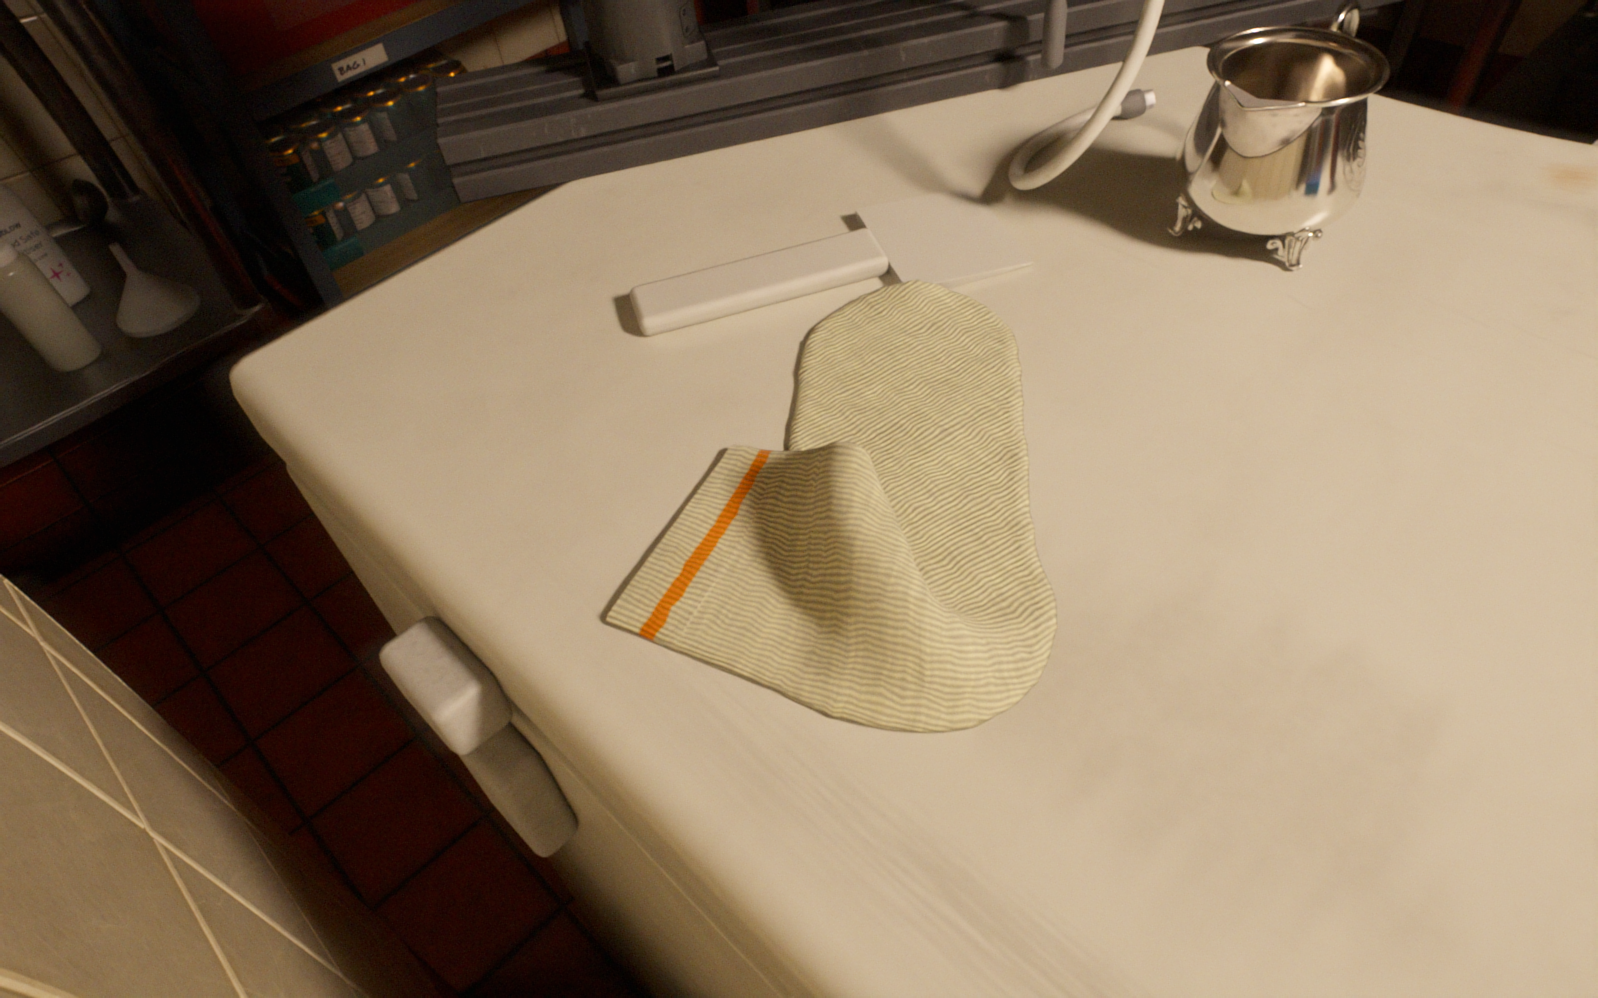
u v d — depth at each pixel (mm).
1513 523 367
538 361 481
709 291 488
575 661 364
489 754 442
